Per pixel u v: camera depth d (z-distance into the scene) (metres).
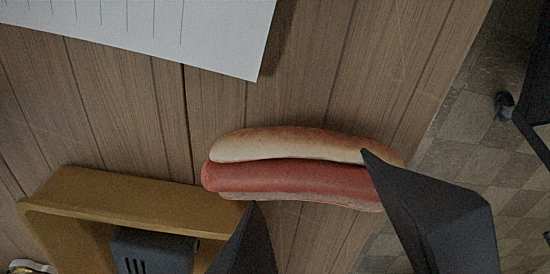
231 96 0.170
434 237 0.081
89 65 0.147
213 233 0.185
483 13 0.146
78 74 0.149
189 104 0.171
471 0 0.141
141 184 0.199
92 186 0.184
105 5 0.120
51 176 0.178
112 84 0.156
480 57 0.968
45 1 0.113
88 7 0.119
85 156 0.190
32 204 0.155
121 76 0.154
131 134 0.182
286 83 0.168
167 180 0.213
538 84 0.823
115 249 0.198
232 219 0.202
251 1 0.128
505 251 2.010
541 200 1.605
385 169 0.123
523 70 1.009
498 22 0.883
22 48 0.133
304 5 0.139
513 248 1.993
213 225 0.193
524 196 1.558
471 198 0.085
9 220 0.234
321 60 0.160
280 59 0.157
